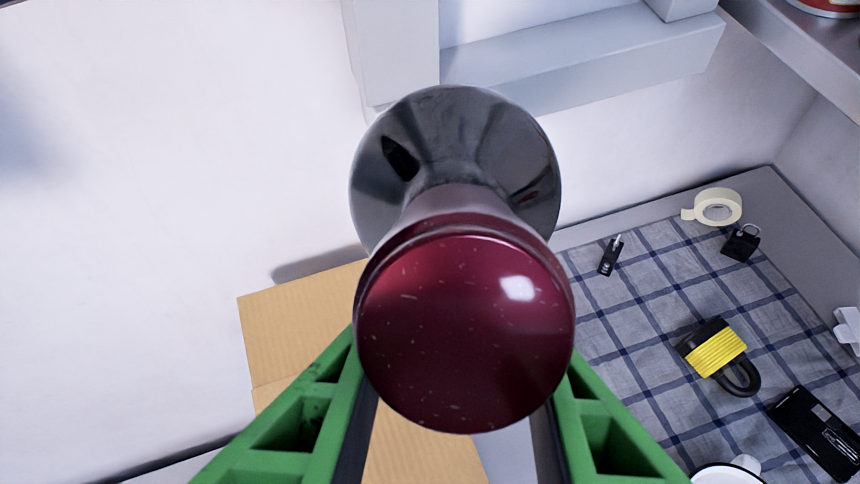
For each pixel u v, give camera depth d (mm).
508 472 586
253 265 625
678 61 505
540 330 74
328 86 473
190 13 389
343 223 620
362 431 83
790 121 768
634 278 713
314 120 496
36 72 385
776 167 837
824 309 681
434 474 469
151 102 431
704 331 624
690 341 621
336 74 467
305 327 551
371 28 386
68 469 857
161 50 402
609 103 612
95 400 732
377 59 407
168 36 396
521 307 73
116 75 406
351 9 377
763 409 614
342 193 582
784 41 462
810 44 441
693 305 689
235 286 643
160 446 902
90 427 781
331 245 643
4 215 466
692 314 682
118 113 429
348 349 95
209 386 803
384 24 387
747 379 633
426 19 395
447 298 73
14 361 616
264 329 551
